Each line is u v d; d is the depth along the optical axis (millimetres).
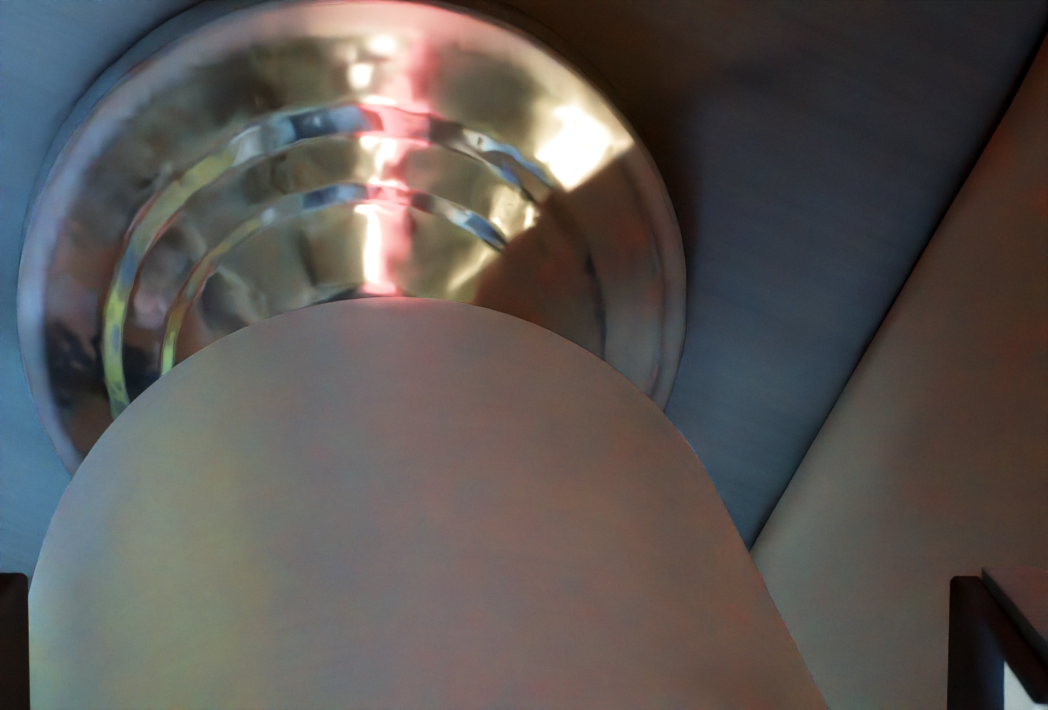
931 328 330
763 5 329
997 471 303
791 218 340
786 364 347
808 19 331
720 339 345
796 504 344
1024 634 179
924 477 319
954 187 340
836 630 324
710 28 330
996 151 331
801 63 333
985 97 336
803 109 335
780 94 334
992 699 178
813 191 339
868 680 311
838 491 337
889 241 342
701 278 342
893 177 339
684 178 337
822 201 339
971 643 186
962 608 190
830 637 325
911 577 312
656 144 335
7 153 328
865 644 316
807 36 331
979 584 192
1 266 333
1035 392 302
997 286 321
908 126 337
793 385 348
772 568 344
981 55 334
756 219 339
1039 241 316
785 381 348
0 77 325
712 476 352
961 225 332
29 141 328
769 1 329
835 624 325
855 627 320
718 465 351
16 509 345
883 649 311
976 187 332
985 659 180
